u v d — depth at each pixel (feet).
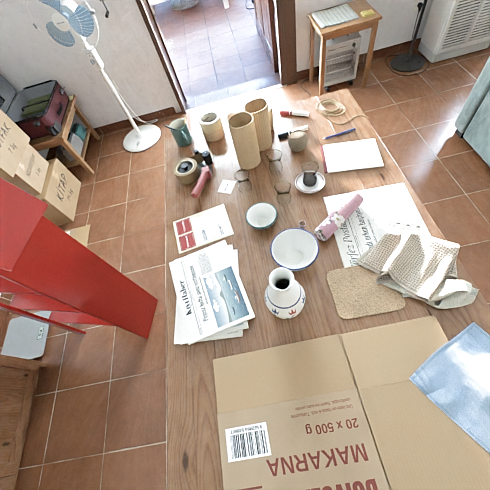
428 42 7.918
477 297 2.462
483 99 5.565
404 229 2.915
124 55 7.517
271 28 8.108
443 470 1.923
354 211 3.137
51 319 5.083
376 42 8.243
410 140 6.700
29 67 7.408
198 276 2.995
